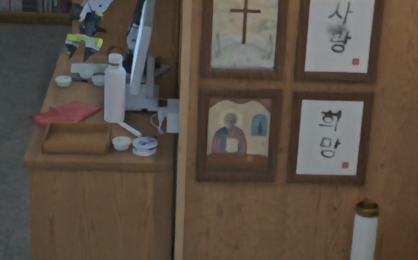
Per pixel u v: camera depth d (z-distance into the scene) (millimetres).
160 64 4022
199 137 2972
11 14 7275
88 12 3862
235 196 3075
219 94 2926
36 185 3231
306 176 3051
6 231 4510
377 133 3031
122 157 3242
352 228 3147
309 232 3141
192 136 2989
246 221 3110
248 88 2939
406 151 3061
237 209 3092
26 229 4538
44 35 7132
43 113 3517
